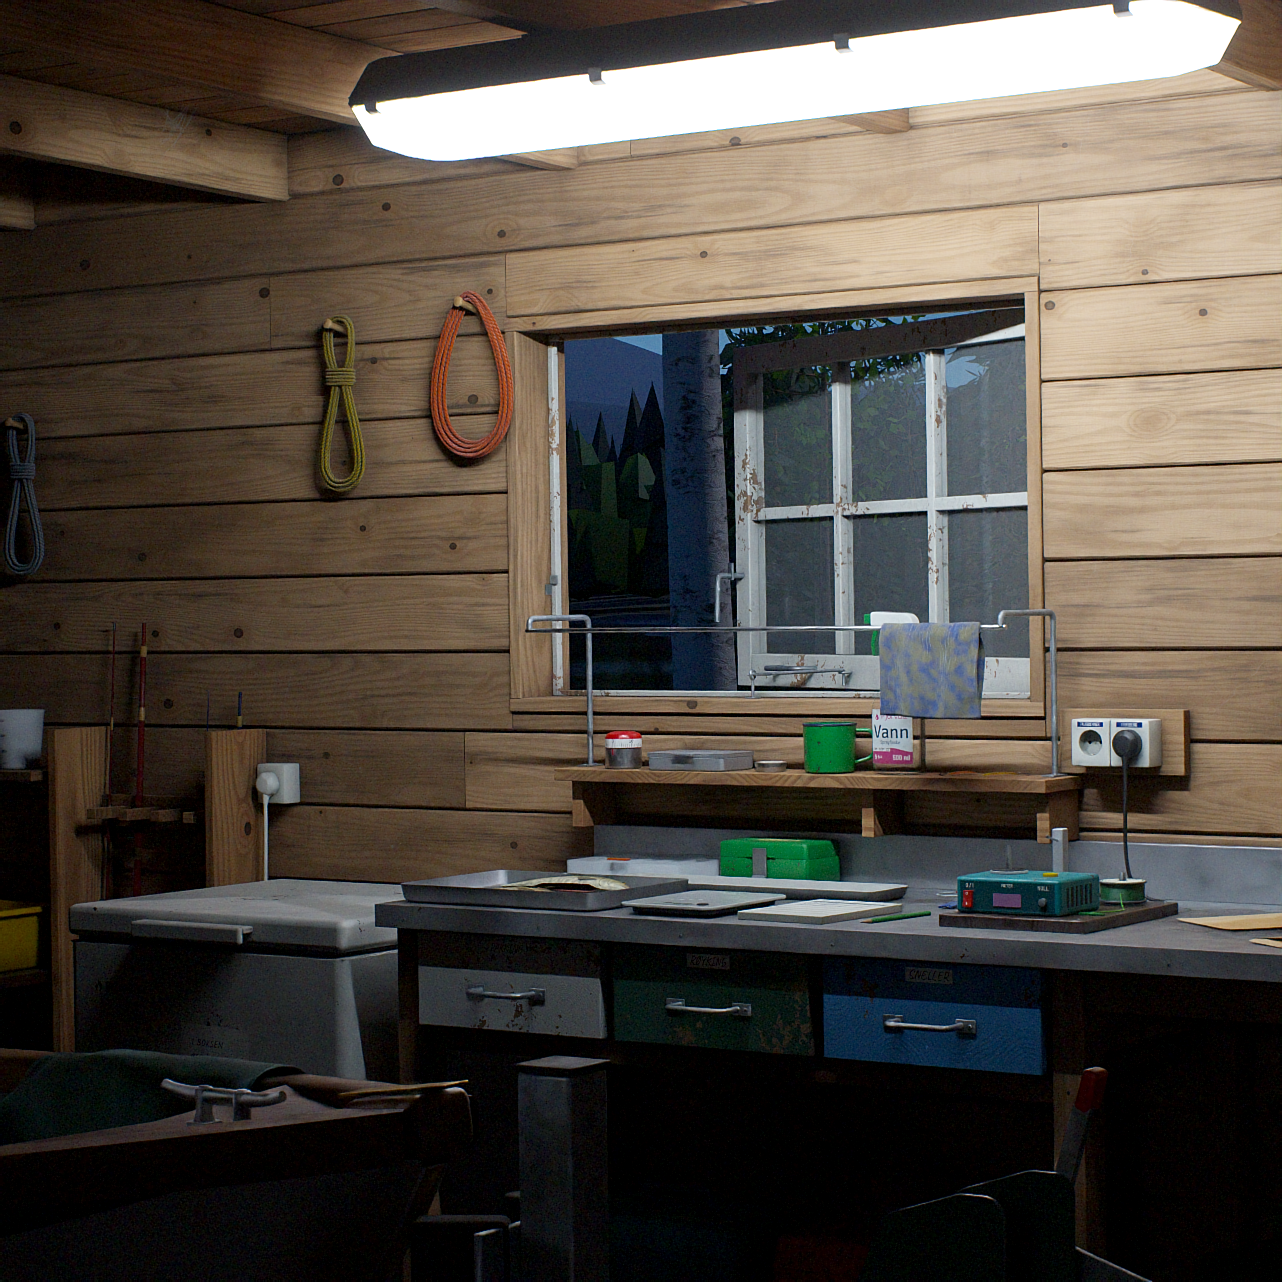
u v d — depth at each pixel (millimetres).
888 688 4868
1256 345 4738
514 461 5535
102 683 6128
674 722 5359
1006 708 4985
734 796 5292
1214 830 4793
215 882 5764
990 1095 4374
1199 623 4801
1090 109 4891
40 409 6213
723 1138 5316
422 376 5659
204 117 5654
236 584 5925
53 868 5997
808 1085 5218
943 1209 2141
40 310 6208
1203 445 4791
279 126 5754
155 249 6027
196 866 5996
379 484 5720
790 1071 4562
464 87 4303
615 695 5533
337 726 5789
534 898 4818
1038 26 3812
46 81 5331
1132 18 3743
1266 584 4737
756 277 5247
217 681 5955
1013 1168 5001
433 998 4909
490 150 4440
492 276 5564
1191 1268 4828
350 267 5763
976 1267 2127
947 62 3899
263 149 5780
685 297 5329
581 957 4744
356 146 5737
